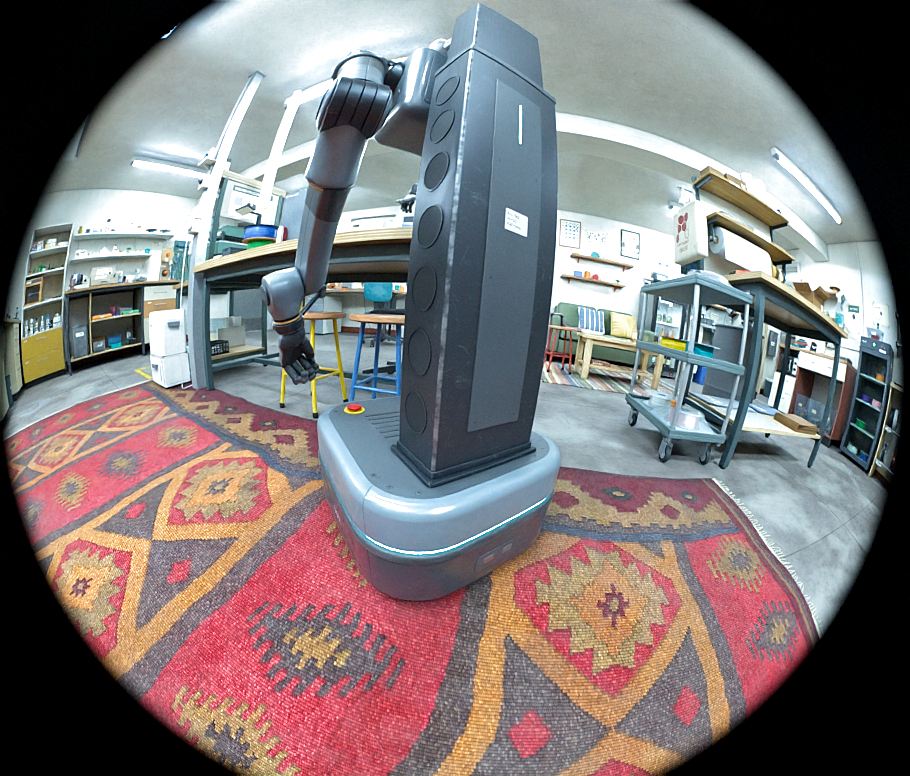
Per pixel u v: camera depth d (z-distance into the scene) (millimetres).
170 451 638
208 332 1193
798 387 1354
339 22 459
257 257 941
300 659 230
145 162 889
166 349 1117
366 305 4639
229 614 254
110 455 447
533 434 571
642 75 639
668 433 886
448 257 309
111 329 1632
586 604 379
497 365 391
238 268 1017
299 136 1752
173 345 1168
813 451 606
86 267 954
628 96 913
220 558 363
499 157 300
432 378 355
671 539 510
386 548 344
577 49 637
